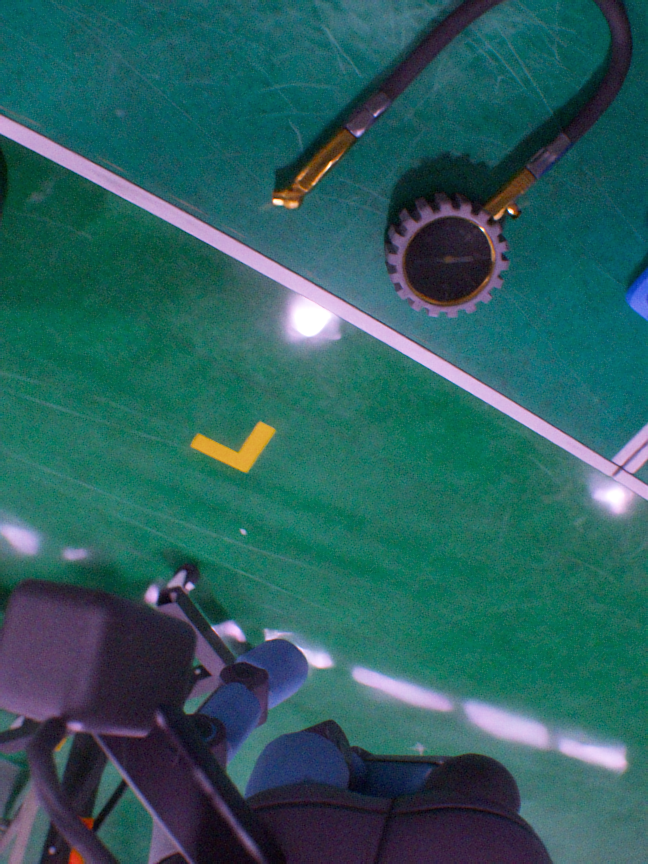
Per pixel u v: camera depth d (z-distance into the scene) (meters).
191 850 0.091
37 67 0.341
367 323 0.434
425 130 0.364
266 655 0.217
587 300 0.422
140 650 0.084
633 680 1.998
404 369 1.364
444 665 1.928
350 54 0.341
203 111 0.358
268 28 0.333
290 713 2.081
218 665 1.692
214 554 1.668
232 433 1.457
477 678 1.969
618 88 0.333
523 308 0.426
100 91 0.350
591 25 0.327
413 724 2.117
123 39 0.334
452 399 1.403
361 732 2.146
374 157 0.373
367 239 0.402
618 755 2.284
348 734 2.154
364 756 0.161
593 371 0.452
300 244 0.404
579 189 0.380
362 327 0.435
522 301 0.423
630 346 0.440
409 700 2.034
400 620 1.808
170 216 0.393
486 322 0.432
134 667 0.083
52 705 0.074
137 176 0.379
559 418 0.474
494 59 0.340
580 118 0.343
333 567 1.689
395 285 0.398
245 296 1.275
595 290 0.418
